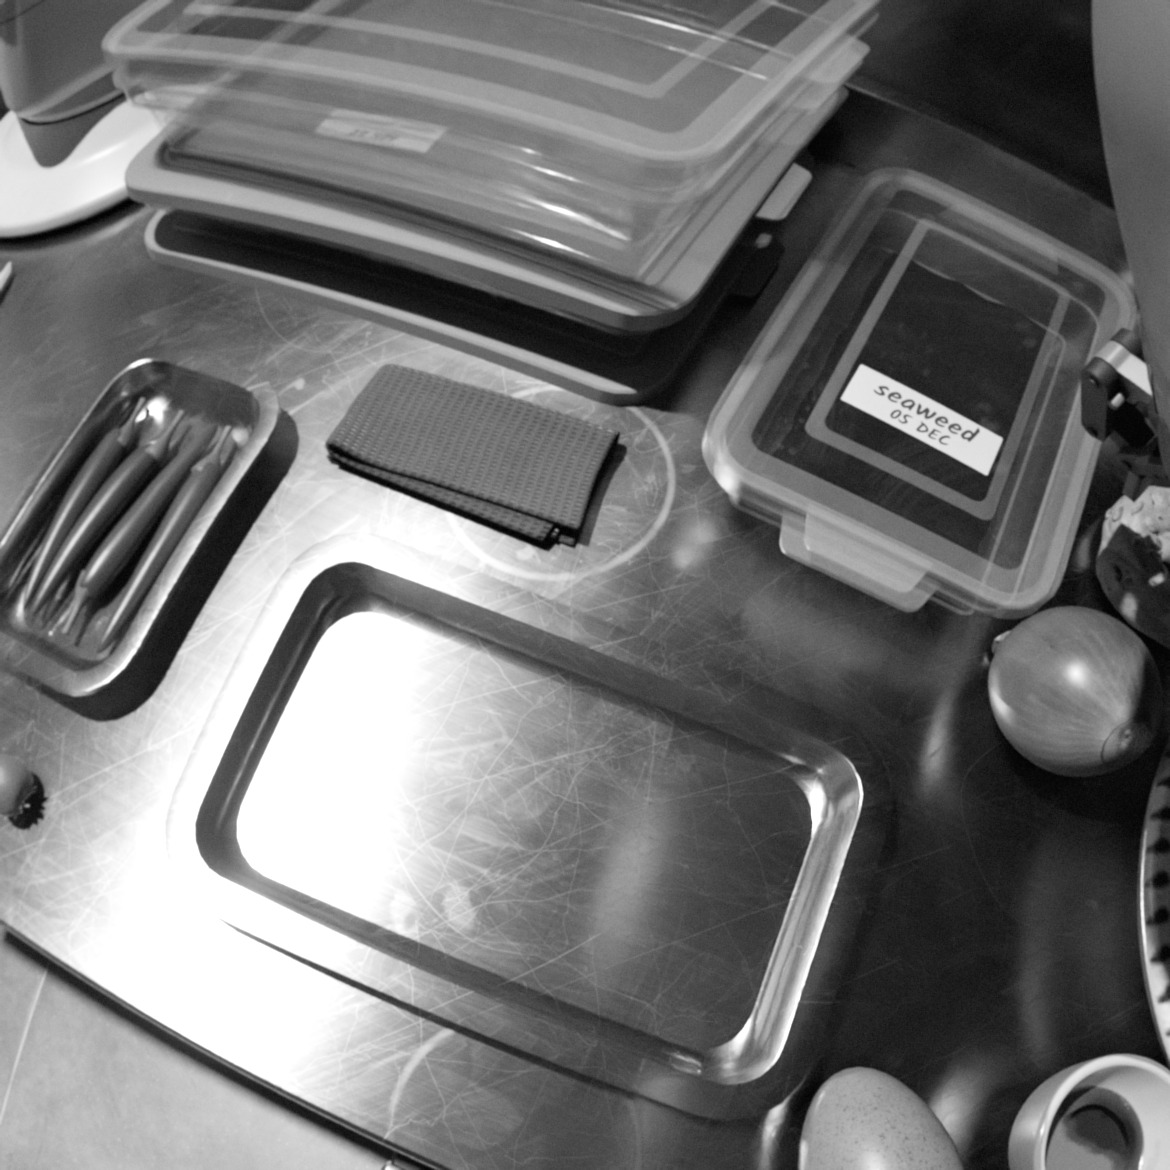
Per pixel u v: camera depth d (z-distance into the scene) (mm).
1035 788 457
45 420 360
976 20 412
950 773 447
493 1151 363
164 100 371
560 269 377
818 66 462
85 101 329
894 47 446
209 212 348
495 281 376
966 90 463
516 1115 368
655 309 384
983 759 453
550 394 436
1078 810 461
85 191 365
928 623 461
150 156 334
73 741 343
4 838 324
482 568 410
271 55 367
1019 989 434
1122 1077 393
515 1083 371
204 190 339
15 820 328
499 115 391
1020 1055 428
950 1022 423
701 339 464
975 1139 415
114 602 358
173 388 376
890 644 453
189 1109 1051
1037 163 485
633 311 381
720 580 438
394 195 367
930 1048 418
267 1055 345
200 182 339
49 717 341
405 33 391
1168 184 117
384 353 418
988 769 453
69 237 378
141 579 350
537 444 415
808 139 436
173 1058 1058
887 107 473
